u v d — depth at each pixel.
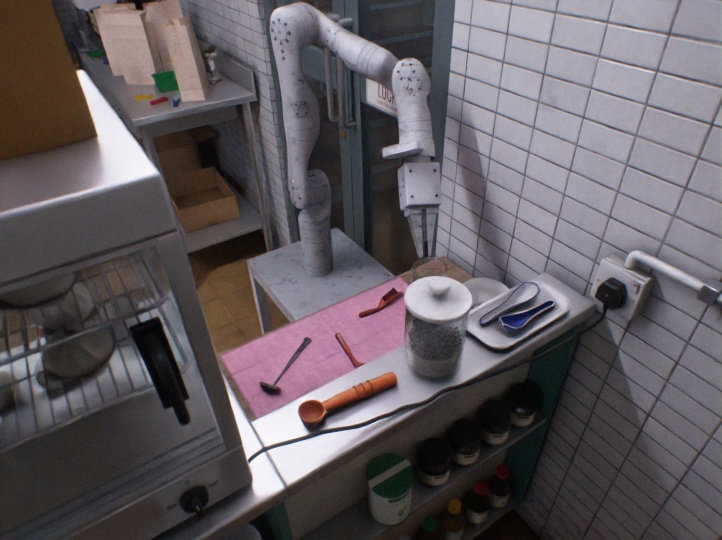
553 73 0.878
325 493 0.941
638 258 0.839
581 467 1.194
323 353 1.060
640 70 0.751
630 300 0.870
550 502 1.355
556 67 0.869
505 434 1.102
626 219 0.860
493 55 0.976
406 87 1.016
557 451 1.250
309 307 1.438
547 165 0.961
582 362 1.068
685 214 0.771
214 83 2.156
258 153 2.364
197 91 1.983
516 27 0.909
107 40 2.209
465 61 1.044
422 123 1.023
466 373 0.829
